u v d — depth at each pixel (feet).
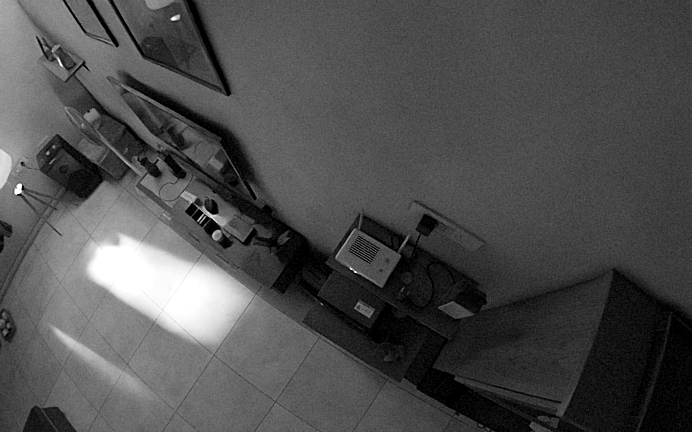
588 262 1.905
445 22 1.209
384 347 4.625
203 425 6.837
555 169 1.502
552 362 1.947
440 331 3.286
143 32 2.775
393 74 1.673
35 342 7.447
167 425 6.800
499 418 4.385
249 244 6.788
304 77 2.153
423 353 5.818
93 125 6.315
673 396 1.333
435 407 6.916
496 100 1.404
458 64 1.365
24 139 6.956
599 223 1.563
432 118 1.795
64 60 5.005
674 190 1.016
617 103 0.971
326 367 7.362
